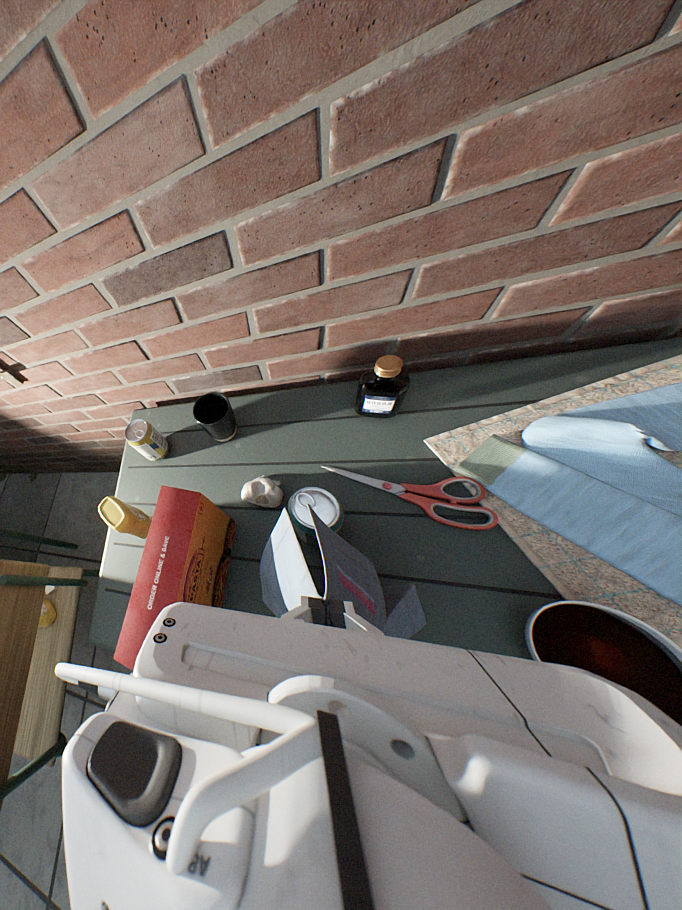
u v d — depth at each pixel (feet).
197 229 1.291
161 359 2.138
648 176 0.949
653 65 0.767
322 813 0.215
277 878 0.191
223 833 0.220
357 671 0.428
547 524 1.212
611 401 1.293
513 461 1.339
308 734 0.248
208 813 0.219
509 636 1.142
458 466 1.407
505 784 0.268
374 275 1.372
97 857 0.261
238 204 1.184
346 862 0.181
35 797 3.244
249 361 2.009
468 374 1.619
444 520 1.355
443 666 0.419
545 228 1.120
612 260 1.184
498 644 1.144
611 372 1.366
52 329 2.010
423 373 1.726
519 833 0.263
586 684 0.368
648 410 1.231
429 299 1.440
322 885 0.182
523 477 1.303
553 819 0.254
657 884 0.229
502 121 0.888
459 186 1.036
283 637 0.514
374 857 0.190
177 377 2.309
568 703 0.350
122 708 0.462
